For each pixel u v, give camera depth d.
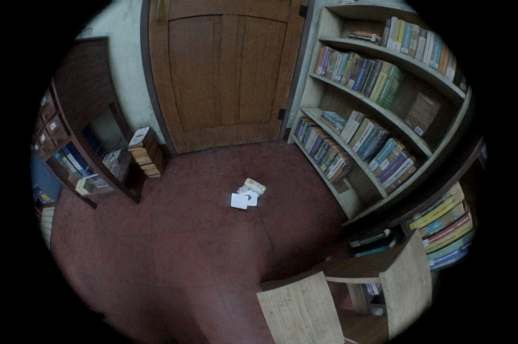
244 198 0.657
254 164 0.892
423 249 0.092
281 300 0.222
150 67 0.376
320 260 0.495
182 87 0.545
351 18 0.254
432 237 0.105
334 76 0.496
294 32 0.433
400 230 0.297
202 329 0.191
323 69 0.542
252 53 0.513
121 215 0.492
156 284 0.309
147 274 0.328
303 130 0.887
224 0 0.216
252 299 0.355
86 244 0.233
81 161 0.298
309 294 0.231
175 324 0.170
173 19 0.224
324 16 0.306
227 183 0.769
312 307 0.196
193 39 0.361
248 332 0.215
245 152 0.964
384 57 0.245
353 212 0.587
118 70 0.283
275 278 0.436
